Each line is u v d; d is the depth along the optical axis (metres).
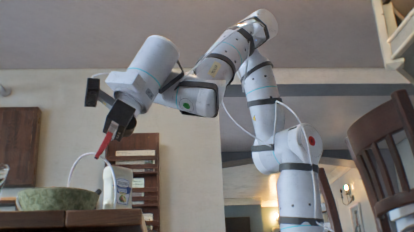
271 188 8.695
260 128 1.504
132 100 1.173
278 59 3.889
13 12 3.114
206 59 1.329
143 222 0.939
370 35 3.592
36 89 3.789
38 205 0.975
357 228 6.932
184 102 1.259
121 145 3.663
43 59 3.716
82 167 3.588
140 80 1.157
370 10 3.278
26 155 3.483
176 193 3.569
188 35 3.486
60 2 3.040
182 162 3.660
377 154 1.500
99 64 3.834
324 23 3.411
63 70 3.867
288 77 3.995
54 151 3.616
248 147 6.030
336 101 4.762
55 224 0.865
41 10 3.110
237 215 9.337
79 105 3.767
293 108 4.885
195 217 3.515
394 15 3.210
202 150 3.707
